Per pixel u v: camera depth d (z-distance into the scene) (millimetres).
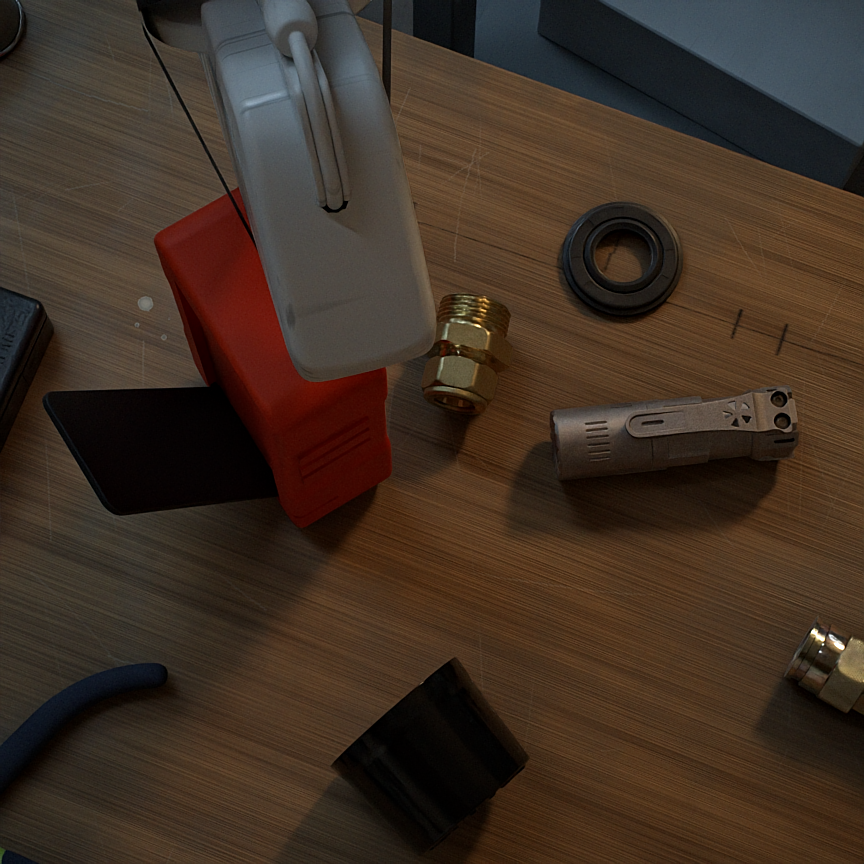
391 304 499
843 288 796
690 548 769
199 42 534
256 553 767
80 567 765
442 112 813
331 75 483
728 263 798
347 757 703
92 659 756
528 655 758
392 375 785
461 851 739
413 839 705
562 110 814
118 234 799
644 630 761
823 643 735
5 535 768
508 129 812
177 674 755
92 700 742
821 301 795
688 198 805
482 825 742
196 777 745
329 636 759
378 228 490
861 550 769
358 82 482
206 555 766
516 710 753
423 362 787
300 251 489
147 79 816
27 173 805
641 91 1633
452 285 795
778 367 788
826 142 1536
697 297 795
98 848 738
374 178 485
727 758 749
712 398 766
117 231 799
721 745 750
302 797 744
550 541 769
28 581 763
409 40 821
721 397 766
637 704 754
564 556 768
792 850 741
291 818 742
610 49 1599
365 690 754
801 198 805
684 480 776
